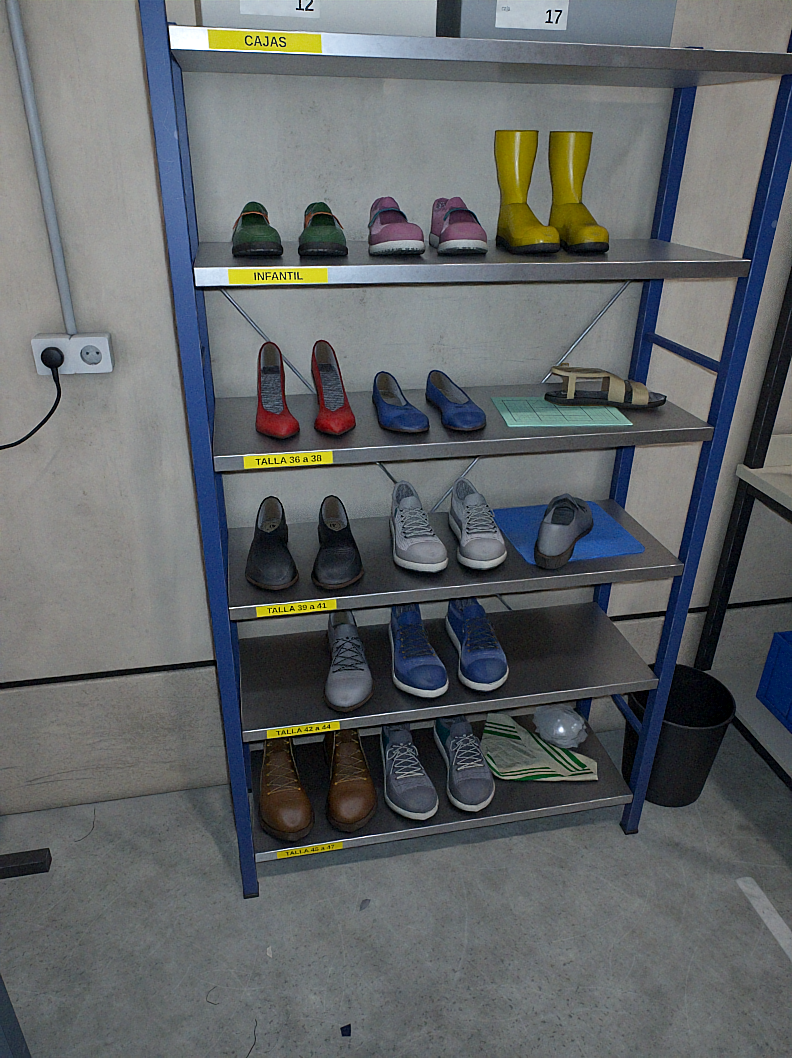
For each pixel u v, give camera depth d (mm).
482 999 1544
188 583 1745
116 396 1519
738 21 1437
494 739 2023
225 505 1675
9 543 1614
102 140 1316
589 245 1284
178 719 1915
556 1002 1541
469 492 1698
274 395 1409
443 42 1041
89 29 1242
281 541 1500
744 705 2024
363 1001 1537
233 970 1590
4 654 1731
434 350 1611
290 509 1712
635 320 1673
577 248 1296
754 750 2200
